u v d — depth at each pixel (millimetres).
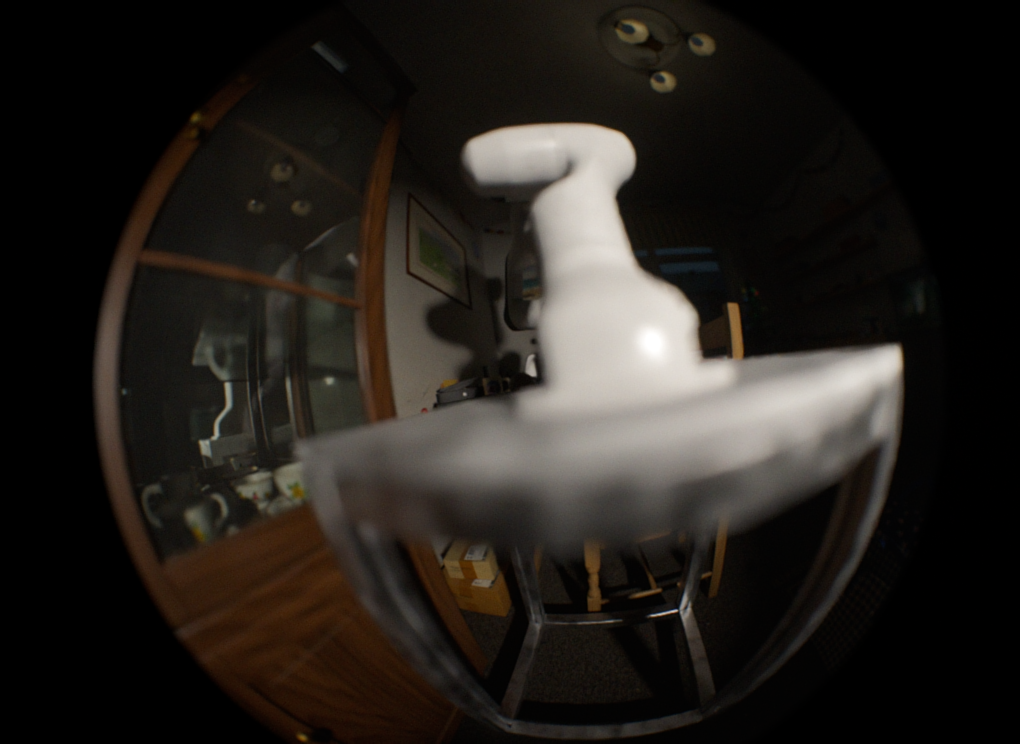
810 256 984
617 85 588
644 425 73
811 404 52
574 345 142
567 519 82
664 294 135
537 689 295
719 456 67
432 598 303
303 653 69
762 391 62
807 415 53
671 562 687
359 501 110
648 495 75
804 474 54
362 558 122
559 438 79
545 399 130
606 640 434
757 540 553
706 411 67
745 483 64
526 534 86
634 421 74
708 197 1554
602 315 137
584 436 77
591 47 338
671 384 106
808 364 83
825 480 543
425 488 96
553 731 121
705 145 898
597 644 427
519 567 465
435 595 307
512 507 87
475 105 755
